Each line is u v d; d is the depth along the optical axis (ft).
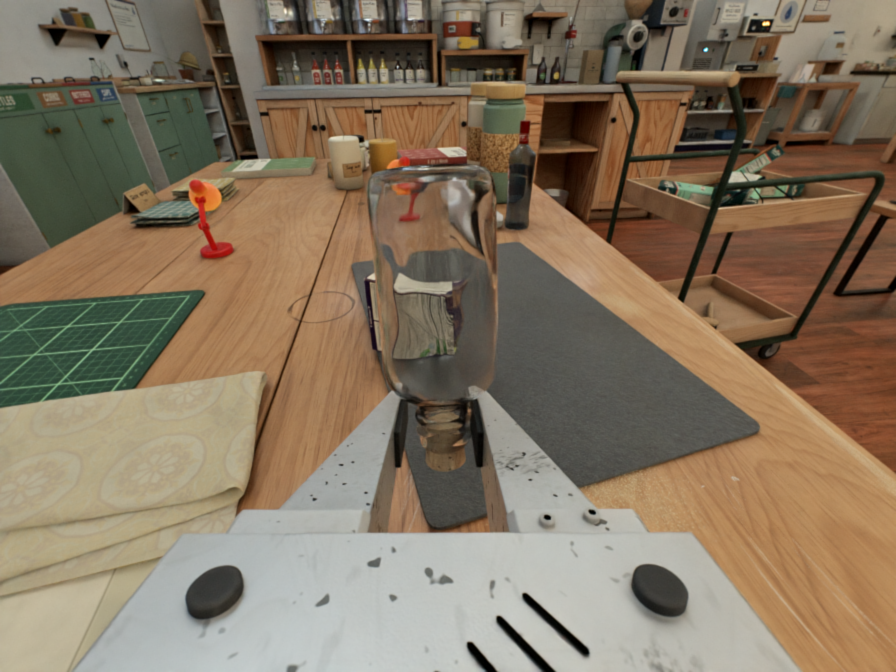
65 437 0.897
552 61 9.683
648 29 8.896
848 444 0.901
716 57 17.182
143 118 11.024
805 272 7.510
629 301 1.460
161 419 0.953
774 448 0.894
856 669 0.567
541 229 2.120
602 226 9.808
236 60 9.059
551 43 9.480
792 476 0.833
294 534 0.188
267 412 1.021
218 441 0.891
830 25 17.656
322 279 1.645
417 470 0.844
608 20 9.350
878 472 0.838
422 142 8.638
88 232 2.169
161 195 2.805
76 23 10.973
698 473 0.842
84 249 1.959
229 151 16.657
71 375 1.128
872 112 18.214
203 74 16.249
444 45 8.831
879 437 4.185
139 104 10.868
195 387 1.029
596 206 9.823
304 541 0.184
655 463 0.858
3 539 0.721
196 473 0.822
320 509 0.272
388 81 8.911
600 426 0.941
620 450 0.881
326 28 8.132
